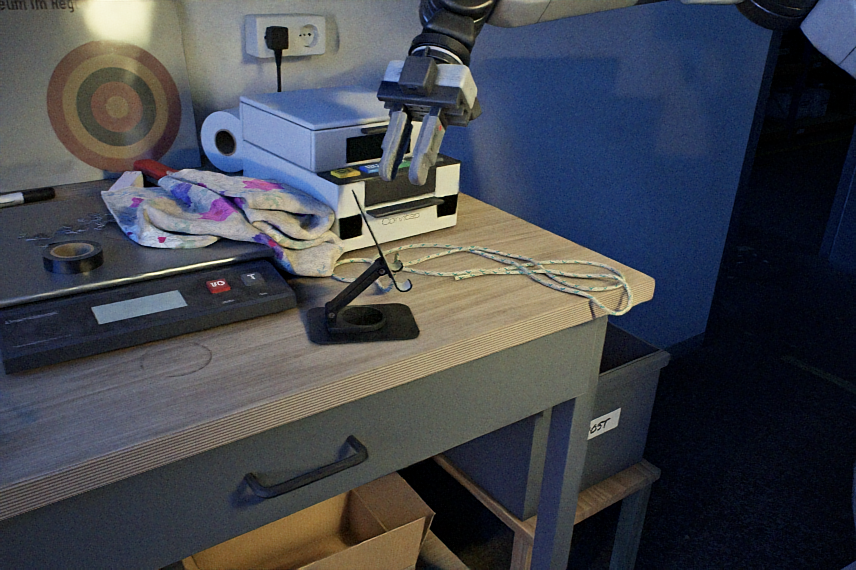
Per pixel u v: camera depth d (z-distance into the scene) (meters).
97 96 1.187
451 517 1.864
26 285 0.758
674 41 2.025
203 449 0.652
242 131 1.095
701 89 2.169
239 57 1.351
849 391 2.489
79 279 0.776
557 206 1.991
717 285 2.609
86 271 0.792
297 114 0.988
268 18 1.307
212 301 0.789
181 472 0.674
